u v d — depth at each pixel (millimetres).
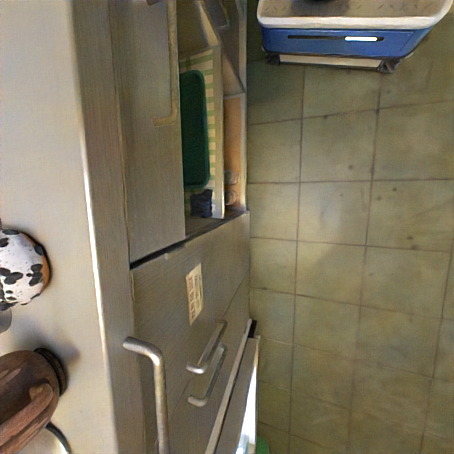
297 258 948
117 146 191
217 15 553
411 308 816
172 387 314
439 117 709
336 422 991
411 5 500
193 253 368
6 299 175
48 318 210
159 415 199
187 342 357
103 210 178
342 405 969
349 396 951
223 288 550
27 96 173
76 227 174
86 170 163
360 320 889
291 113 872
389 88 746
